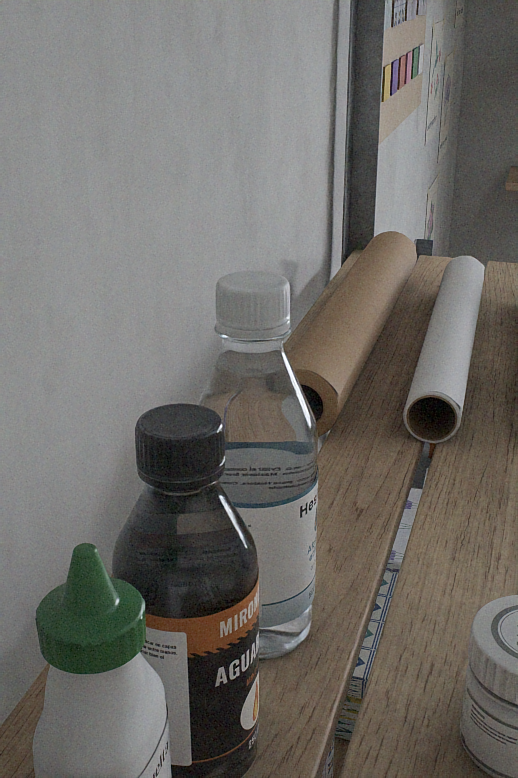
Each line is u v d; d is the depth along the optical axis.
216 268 0.733
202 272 0.703
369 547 0.569
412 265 0.980
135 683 0.301
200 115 0.660
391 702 0.451
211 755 0.387
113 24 0.516
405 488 0.632
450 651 0.484
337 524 0.592
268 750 0.424
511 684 0.384
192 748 0.383
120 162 0.546
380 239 0.978
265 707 0.449
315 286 1.070
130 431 0.609
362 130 1.078
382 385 0.780
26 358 0.471
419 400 0.730
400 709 0.447
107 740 0.293
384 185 1.440
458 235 2.555
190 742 0.382
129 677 0.298
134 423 0.614
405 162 1.621
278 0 0.803
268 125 0.820
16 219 0.446
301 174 0.949
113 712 0.294
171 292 0.648
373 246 0.958
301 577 0.465
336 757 0.849
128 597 0.299
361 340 0.755
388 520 0.596
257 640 0.390
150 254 0.605
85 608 0.287
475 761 0.412
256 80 0.772
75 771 0.291
